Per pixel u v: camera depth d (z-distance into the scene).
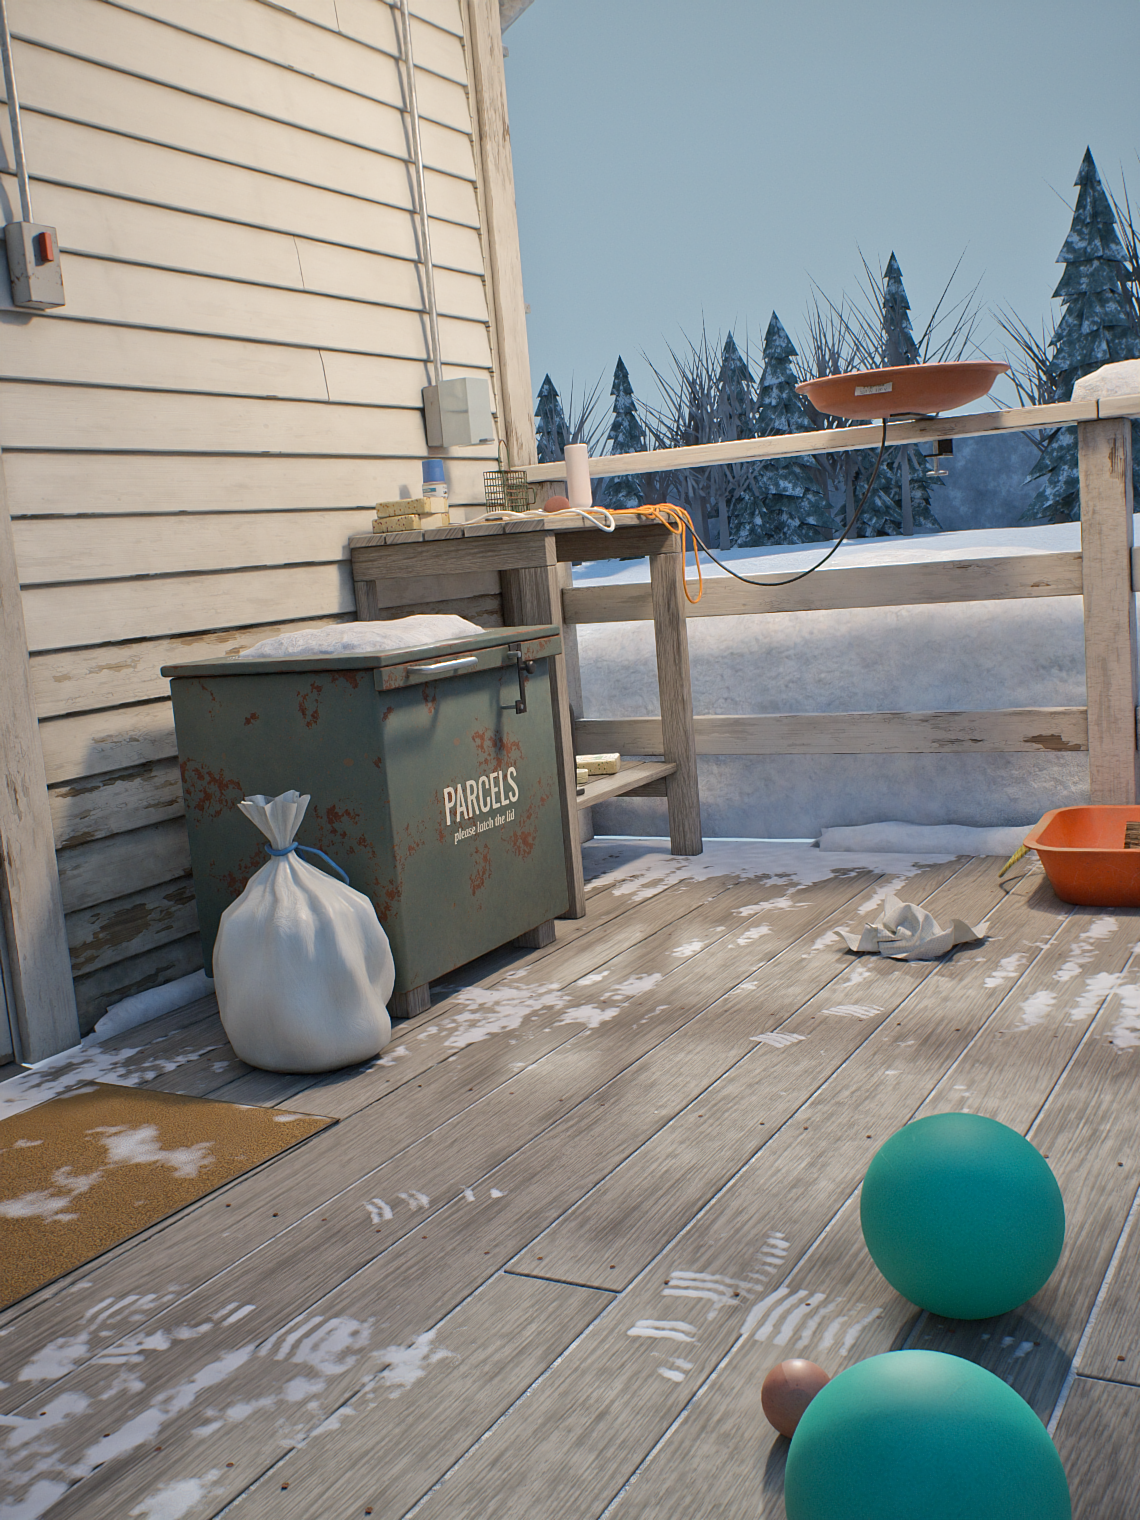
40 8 2.411
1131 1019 2.135
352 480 3.119
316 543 3.010
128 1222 1.724
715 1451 1.209
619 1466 1.202
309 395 2.991
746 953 2.641
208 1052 2.355
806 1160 1.754
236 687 2.444
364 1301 1.505
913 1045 2.108
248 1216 1.731
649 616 3.556
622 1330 1.409
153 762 2.630
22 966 2.338
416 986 2.404
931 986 2.368
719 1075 2.055
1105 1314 1.365
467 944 2.535
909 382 2.822
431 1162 1.840
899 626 3.557
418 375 3.329
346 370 3.102
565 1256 1.565
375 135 3.187
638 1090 2.023
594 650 4.017
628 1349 1.375
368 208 3.177
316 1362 1.397
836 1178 1.699
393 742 2.353
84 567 2.481
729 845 3.573
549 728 2.779
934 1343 1.342
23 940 2.339
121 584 2.566
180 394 2.692
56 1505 1.212
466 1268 1.557
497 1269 1.553
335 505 3.061
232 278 2.803
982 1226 1.296
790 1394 1.187
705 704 3.737
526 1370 1.355
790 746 3.443
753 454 3.317
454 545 2.979
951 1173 1.317
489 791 2.597
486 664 2.549
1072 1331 1.342
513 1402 1.308
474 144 3.519
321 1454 1.253
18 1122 2.075
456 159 3.459
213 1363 1.410
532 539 2.894
